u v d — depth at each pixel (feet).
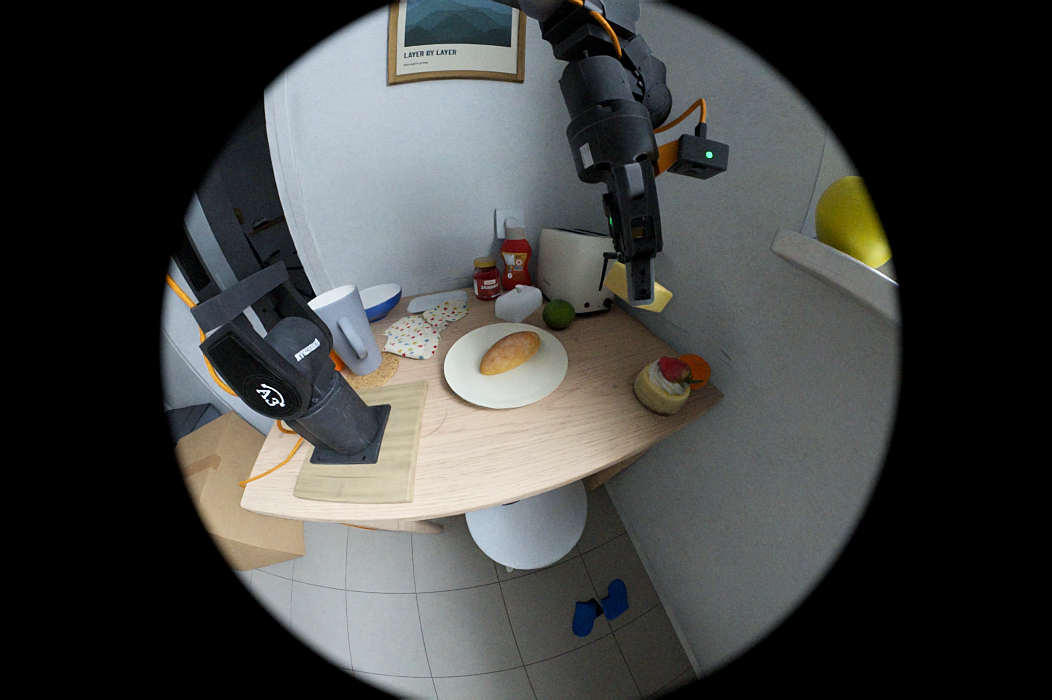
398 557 1.536
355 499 0.416
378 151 0.938
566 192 1.607
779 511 0.470
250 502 0.261
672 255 1.113
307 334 0.368
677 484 1.266
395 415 0.685
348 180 0.976
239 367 0.181
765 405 0.661
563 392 0.874
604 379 0.942
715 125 0.494
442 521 2.012
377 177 1.064
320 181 0.867
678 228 1.007
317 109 0.484
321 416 0.389
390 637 0.715
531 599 1.352
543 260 1.519
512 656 0.794
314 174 0.807
